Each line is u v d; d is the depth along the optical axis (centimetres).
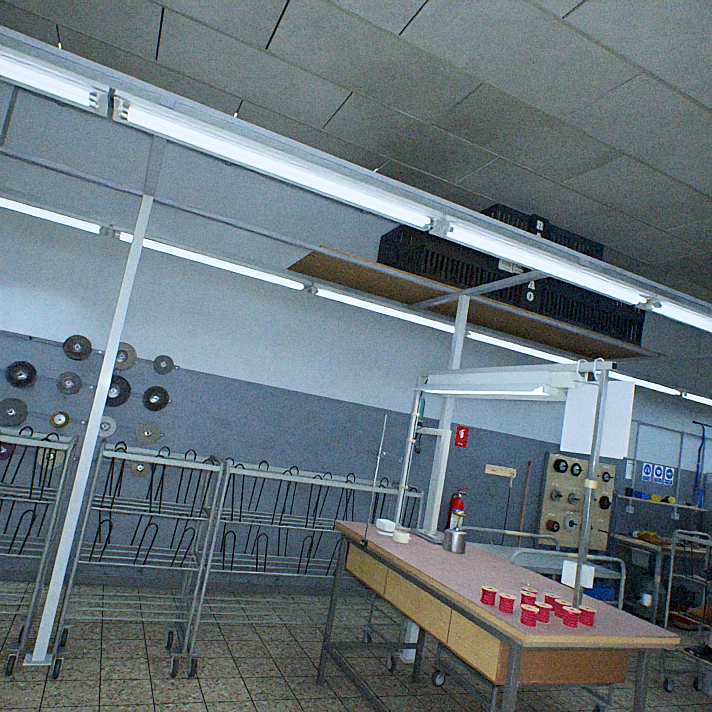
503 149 392.8
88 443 302.8
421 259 425.3
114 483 423.4
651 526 662.8
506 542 573.4
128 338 432.2
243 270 427.8
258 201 480.5
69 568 408.3
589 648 203.7
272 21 306.3
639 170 388.3
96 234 426.1
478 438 564.8
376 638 408.0
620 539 618.9
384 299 478.7
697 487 694.8
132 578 424.4
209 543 450.4
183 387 447.6
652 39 271.6
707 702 399.0
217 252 421.1
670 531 676.0
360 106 371.2
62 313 414.1
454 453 552.0
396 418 526.8
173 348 445.7
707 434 712.9
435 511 329.2
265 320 478.2
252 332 473.0
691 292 606.9
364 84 347.2
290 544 478.3
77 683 274.9
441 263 458.9
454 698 332.9
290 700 295.6
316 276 459.7
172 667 295.7
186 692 284.8
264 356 476.4
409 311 486.4
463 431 557.2
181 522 442.2
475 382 299.2
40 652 289.0
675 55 278.9
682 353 700.1
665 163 373.9
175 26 324.8
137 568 427.3
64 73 205.2
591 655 218.4
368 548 292.6
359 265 407.9
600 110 331.8
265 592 466.2
